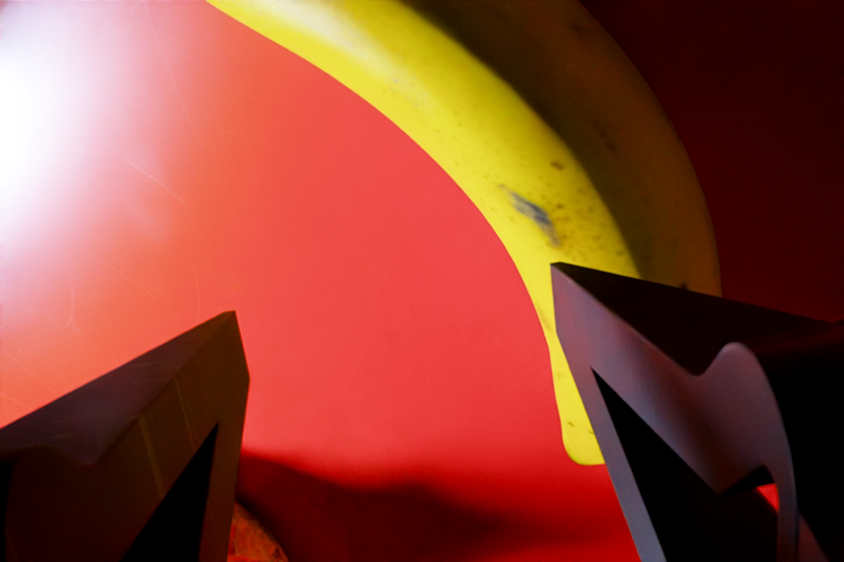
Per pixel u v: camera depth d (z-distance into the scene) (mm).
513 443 317
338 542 378
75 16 272
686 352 111
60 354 364
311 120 269
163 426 122
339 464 350
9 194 323
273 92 267
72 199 315
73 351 360
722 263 255
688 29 222
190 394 133
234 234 301
